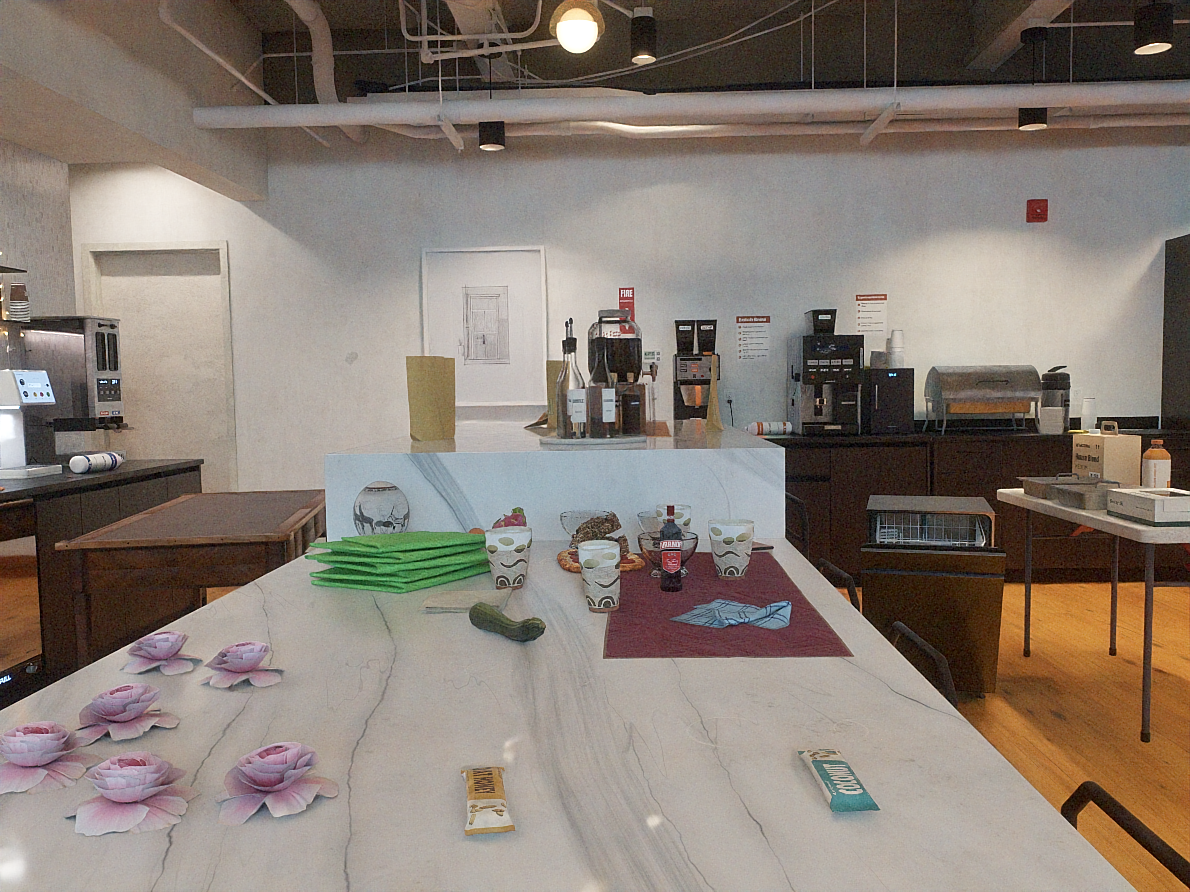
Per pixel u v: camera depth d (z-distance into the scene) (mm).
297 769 837
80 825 803
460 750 968
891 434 5689
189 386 6316
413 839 779
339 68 6031
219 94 5401
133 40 4472
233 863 744
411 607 1607
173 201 6136
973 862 727
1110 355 6026
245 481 6255
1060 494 3669
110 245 6157
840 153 5986
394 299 6138
